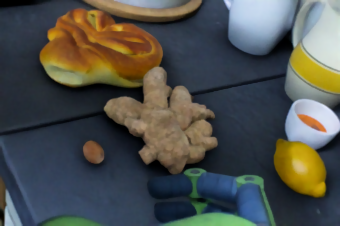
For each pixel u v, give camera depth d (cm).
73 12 58.6
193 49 66.8
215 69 64.2
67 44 52.0
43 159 43.7
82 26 55.1
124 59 53.1
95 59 51.9
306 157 47.1
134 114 48.2
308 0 62.8
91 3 67.7
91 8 68.1
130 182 44.4
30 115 47.8
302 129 51.7
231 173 49.1
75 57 51.2
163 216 26.9
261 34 66.3
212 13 77.6
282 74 68.3
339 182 52.6
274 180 50.0
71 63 51.1
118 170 45.2
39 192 40.7
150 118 47.0
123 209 41.7
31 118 47.5
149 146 45.6
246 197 23.6
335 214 48.5
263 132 56.1
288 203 47.9
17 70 52.7
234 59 67.7
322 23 56.6
